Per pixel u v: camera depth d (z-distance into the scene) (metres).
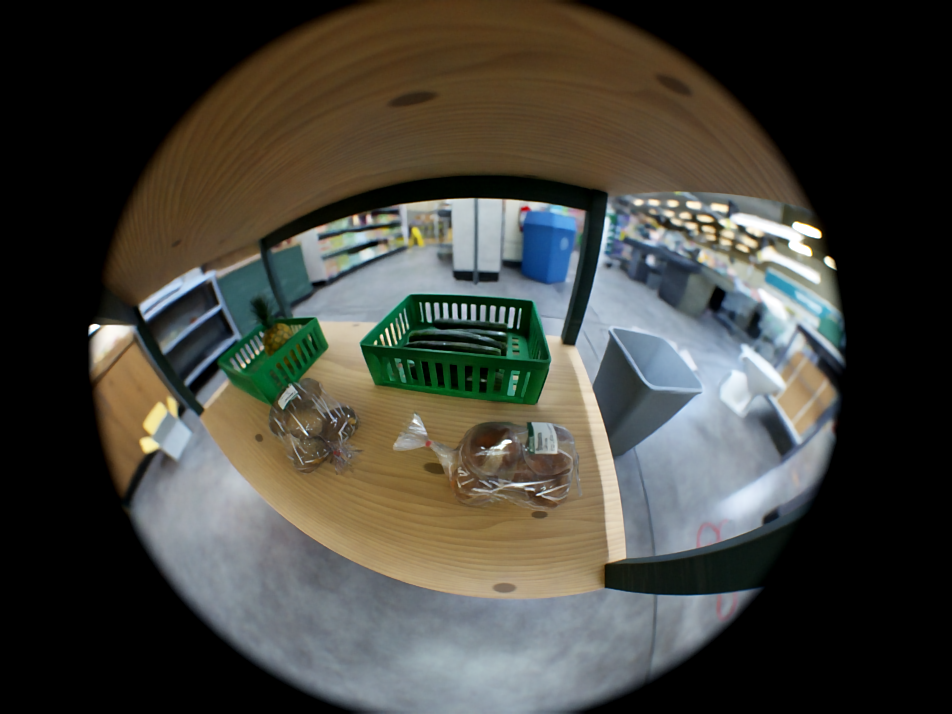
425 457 0.330
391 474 0.299
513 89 0.057
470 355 0.363
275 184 0.136
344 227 2.507
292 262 1.667
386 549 0.192
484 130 0.136
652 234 2.701
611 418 0.470
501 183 0.370
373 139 0.128
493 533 0.223
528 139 0.148
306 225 0.470
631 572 0.095
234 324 1.048
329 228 2.384
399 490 0.276
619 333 0.525
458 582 0.159
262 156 0.061
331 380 0.479
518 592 0.141
